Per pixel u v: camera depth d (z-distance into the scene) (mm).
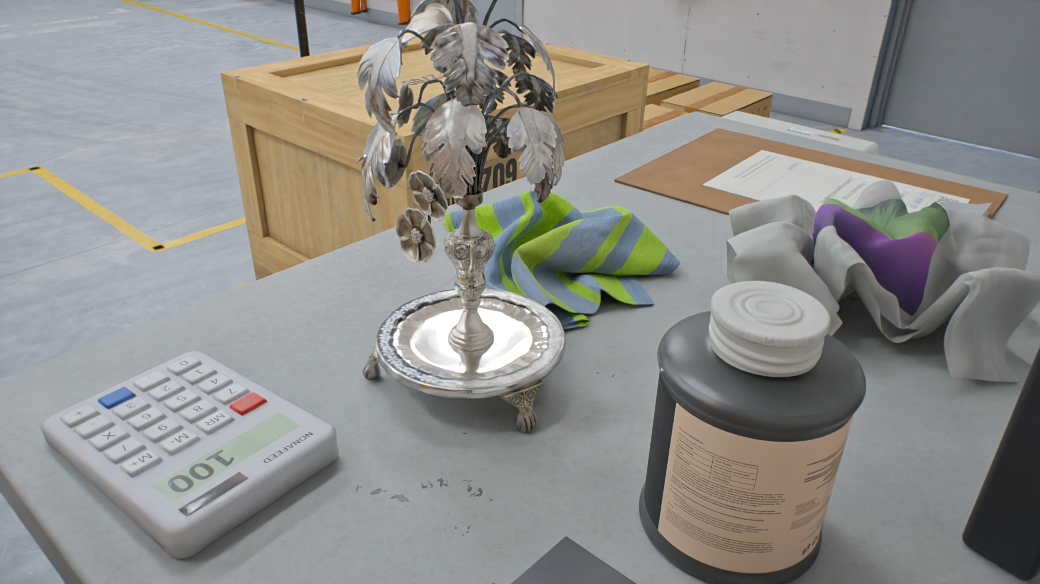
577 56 2333
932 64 3704
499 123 472
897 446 451
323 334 546
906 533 393
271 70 2139
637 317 571
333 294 594
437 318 512
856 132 3868
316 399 481
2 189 3088
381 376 503
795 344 317
